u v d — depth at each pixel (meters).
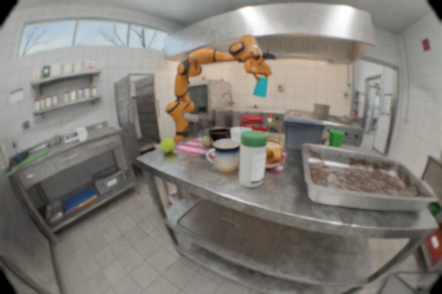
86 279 0.412
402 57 0.708
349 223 0.199
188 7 1.611
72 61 0.886
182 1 1.402
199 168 0.479
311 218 0.243
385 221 0.155
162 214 0.680
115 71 1.518
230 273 0.623
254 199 0.324
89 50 1.037
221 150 0.424
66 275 0.320
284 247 0.501
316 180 0.372
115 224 1.080
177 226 0.636
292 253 0.462
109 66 1.406
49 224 0.554
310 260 0.404
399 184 0.240
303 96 2.239
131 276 0.619
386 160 0.327
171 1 1.344
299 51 1.867
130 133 1.641
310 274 0.341
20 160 0.388
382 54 1.034
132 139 1.656
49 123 0.829
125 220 1.163
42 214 0.596
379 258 0.440
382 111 1.840
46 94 0.702
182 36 1.847
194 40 1.779
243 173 0.364
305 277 0.336
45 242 0.359
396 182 0.256
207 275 0.740
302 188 0.346
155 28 1.858
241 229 0.628
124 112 1.582
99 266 0.588
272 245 0.517
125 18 1.255
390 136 1.444
